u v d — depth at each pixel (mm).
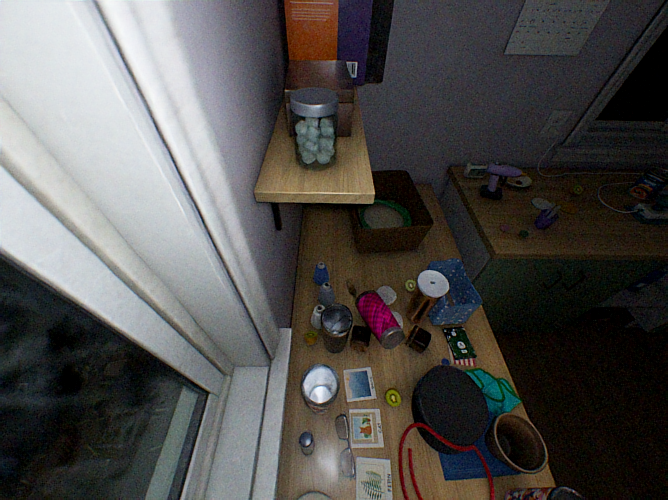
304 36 649
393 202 1229
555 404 1396
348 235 1146
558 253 961
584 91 1075
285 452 653
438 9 882
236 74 344
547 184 1245
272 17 552
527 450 622
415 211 1122
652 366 1537
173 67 184
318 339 841
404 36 937
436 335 859
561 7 876
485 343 845
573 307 1299
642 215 1092
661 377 1498
